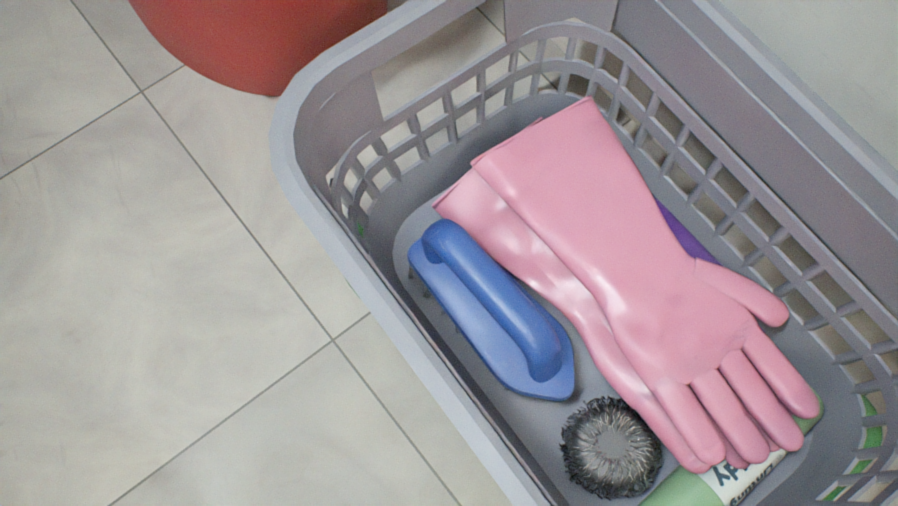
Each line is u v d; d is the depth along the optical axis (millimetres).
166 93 746
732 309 572
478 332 595
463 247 567
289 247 692
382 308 447
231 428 637
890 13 469
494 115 656
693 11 526
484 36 770
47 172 717
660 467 574
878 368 551
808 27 526
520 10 577
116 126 733
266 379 651
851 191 494
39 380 650
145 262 687
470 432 423
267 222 700
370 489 621
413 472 626
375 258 619
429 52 763
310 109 504
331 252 460
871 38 491
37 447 632
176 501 618
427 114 739
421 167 643
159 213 703
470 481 624
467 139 655
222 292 678
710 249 631
